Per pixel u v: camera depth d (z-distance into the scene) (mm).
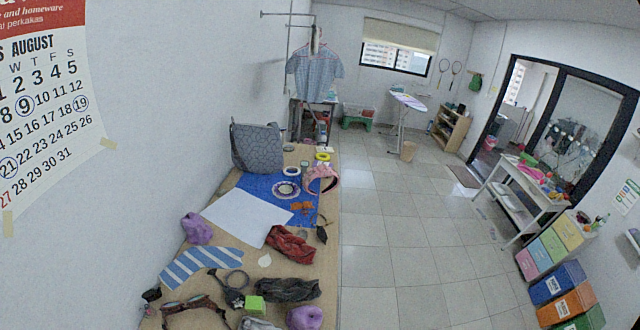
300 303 461
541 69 3084
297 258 576
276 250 613
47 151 164
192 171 654
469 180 2495
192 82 557
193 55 517
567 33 777
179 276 471
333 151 1205
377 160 2780
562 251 754
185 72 507
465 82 2985
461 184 2405
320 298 478
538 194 1144
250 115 1166
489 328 764
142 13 272
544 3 725
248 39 875
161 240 489
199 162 694
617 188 473
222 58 696
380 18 2644
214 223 679
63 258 174
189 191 645
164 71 420
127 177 364
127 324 273
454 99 3376
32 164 137
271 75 1432
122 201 349
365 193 2148
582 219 706
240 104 986
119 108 313
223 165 908
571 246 685
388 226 1749
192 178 658
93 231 260
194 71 550
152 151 444
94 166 270
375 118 3855
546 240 962
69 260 186
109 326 216
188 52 489
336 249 636
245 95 1027
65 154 201
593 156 784
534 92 3512
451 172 2660
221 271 520
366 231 1691
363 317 1012
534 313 719
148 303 379
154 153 453
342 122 3903
